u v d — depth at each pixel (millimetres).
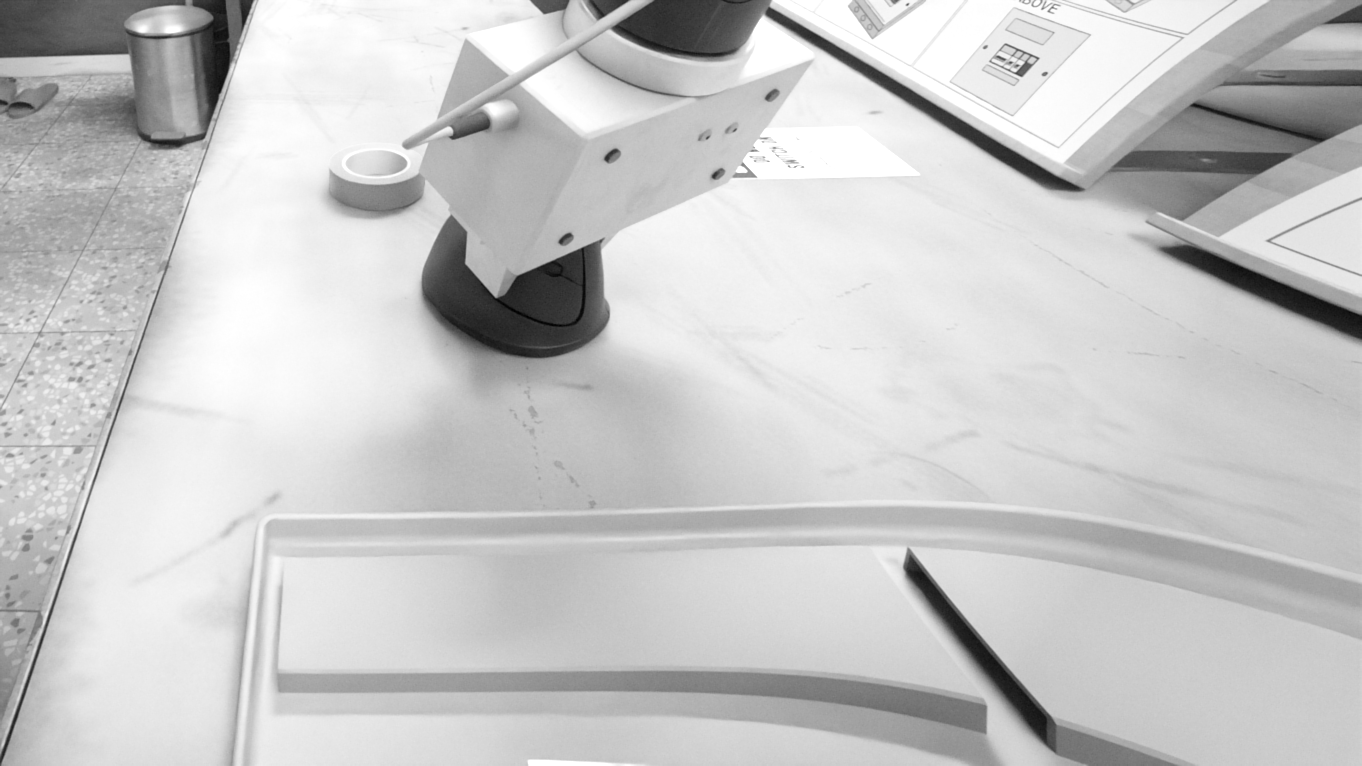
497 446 340
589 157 282
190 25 2401
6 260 1945
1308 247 421
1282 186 436
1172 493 316
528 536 293
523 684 242
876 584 261
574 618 254
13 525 1254
